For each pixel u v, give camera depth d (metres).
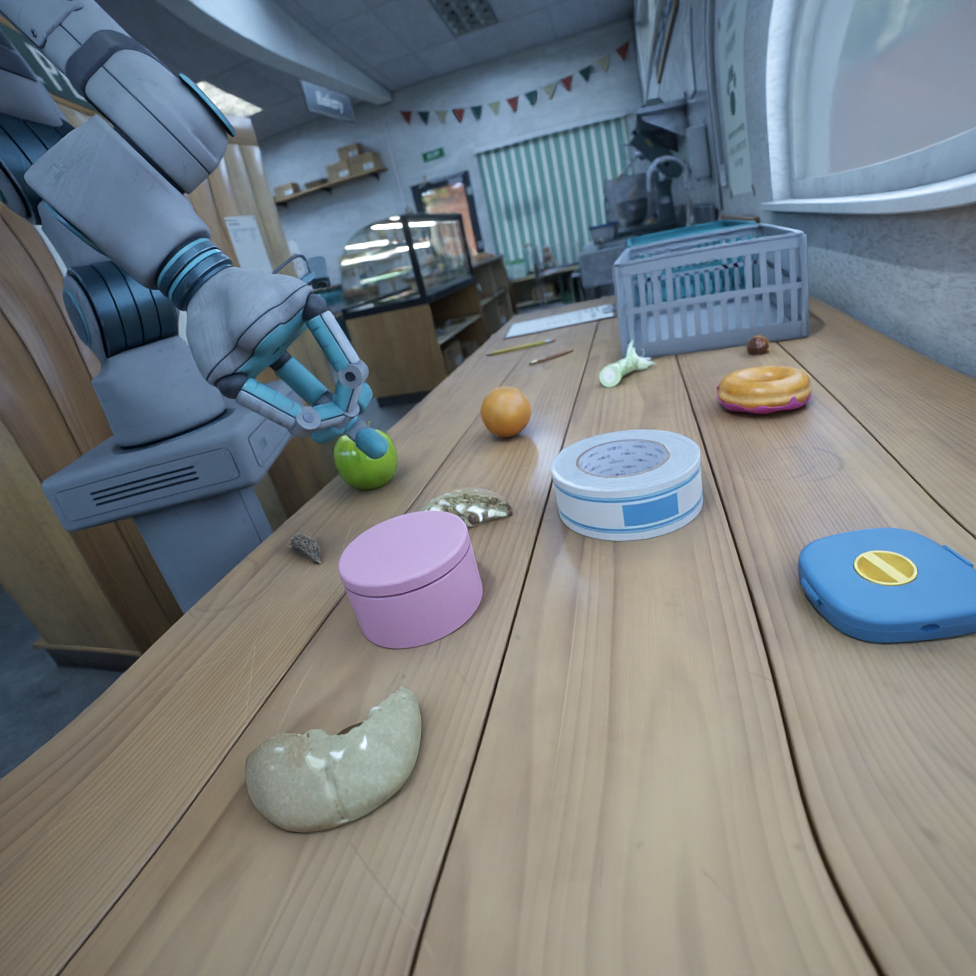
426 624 0.363
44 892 0.265
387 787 0.261
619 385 0.831
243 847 0.252
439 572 0.357
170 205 0.391
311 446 2.572
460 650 0.357
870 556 0.323
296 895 0.226
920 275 0.694
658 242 1.196
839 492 0.430
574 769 0.261
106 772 0.315
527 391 0.917
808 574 0.325
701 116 2.336
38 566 1.565
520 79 7.298
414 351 4.093
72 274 0.610
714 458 0.534
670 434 0.493
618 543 0.432
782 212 1.335
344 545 0.533
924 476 0.419
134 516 0.713
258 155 2.363
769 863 0.200
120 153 0.364
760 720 0.261
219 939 0.221
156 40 5.577
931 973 0.180
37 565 1.564
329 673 0.364
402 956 0.198
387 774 0.263
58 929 0.249
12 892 0.272
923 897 0.191
